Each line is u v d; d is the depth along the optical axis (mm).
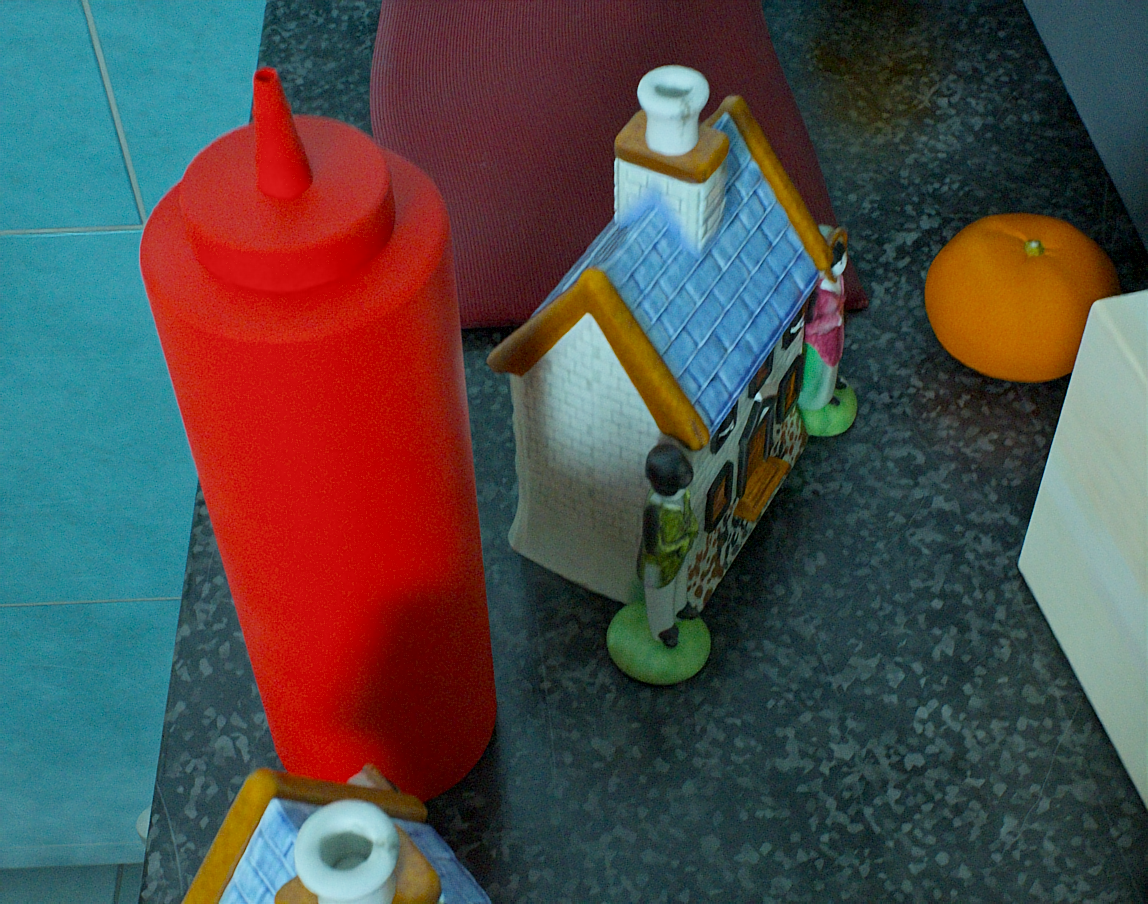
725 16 607
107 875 1299
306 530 323
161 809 405
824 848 394
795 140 559
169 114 784
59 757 1190
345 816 253
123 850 1290
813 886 388
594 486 418
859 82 585
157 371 908
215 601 445
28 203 820
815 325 445
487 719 406
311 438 303
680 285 388
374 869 247
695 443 384
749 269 405
